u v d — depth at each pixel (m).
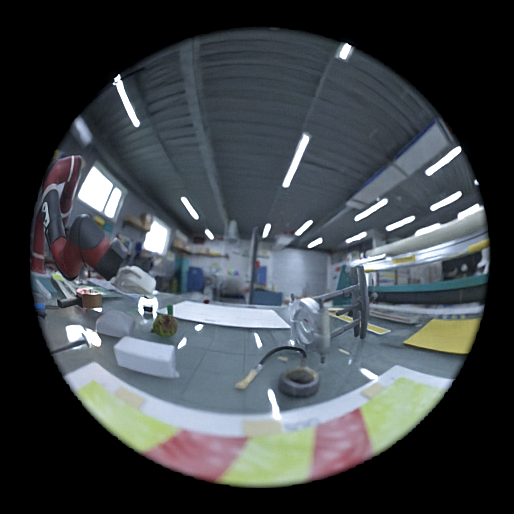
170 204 4.857
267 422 0.094
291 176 2.801
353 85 0.593
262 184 3.744
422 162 0.781
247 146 2.404
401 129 0.880
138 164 2.393
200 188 4.056
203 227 7.536
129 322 0.254
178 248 6.671
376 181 1.747
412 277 5.114
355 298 0.405
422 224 2.932
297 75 0.761
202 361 0.256
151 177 3.155
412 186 2.110
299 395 0.143
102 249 0.188
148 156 2.238
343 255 9.511
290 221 6.055
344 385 0.166
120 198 2.579
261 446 0.051
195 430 0.062
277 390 0.182
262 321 0.632
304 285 8.847
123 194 2.627
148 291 0.264
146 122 1.302
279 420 0.097
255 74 0.796
